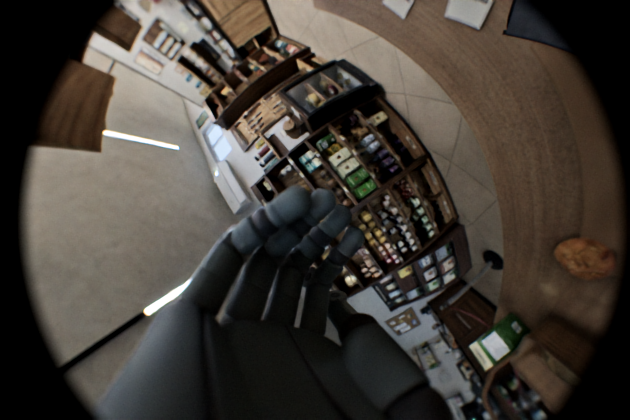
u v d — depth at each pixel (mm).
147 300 339
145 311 281
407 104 845
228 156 1704
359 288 1543
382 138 1128
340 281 1880
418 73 472
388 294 1823
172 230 809
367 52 583
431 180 1179
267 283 52
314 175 1621
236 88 1381
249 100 1331
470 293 1248
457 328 1013
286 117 1507
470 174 724
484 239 846
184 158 1268
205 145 1699
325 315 63
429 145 1020
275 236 59
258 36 794
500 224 576
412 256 1349
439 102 546
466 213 1020
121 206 344
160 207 745
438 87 448
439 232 1272
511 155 84
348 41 558
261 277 50
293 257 73
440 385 892
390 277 1729
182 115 1395
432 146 989
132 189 462
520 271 118
